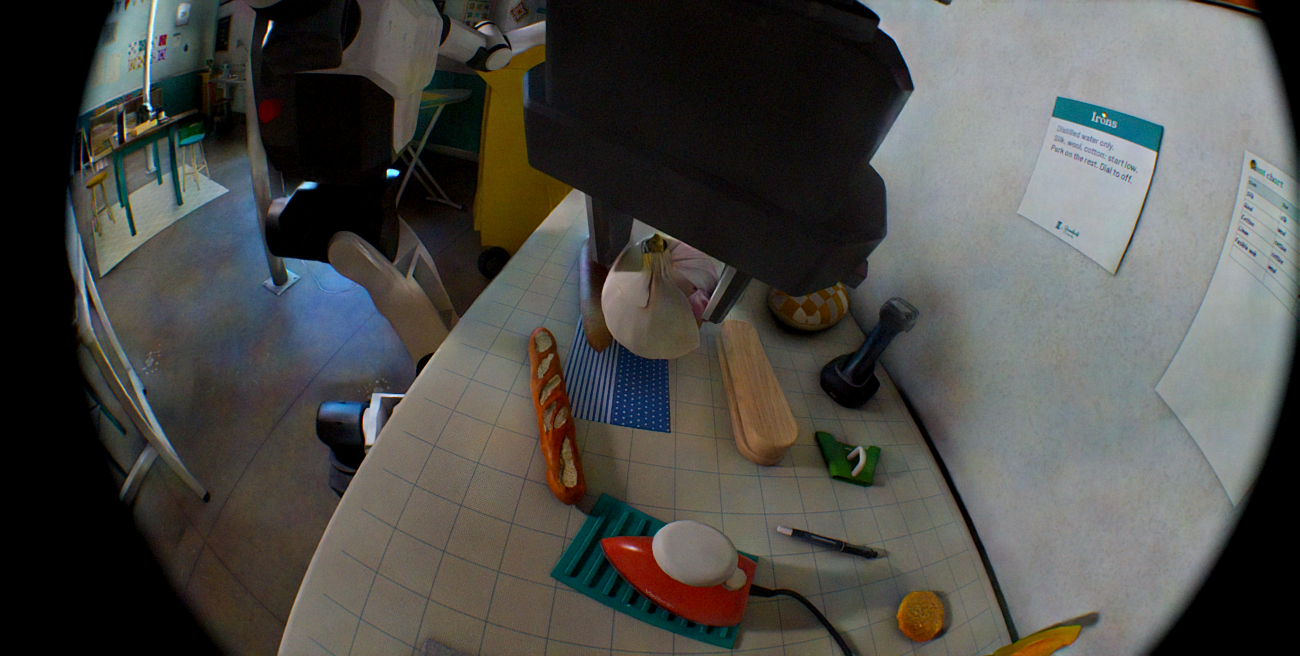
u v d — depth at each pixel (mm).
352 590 100
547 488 279
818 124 63
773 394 429
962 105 563
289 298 1070
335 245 398
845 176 68
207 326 585
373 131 357
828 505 328
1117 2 159
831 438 415
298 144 291
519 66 1428
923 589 214
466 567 177
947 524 298
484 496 245
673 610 187
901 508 327
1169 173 133
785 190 77
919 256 645
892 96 53
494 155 1605
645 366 477
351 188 401
